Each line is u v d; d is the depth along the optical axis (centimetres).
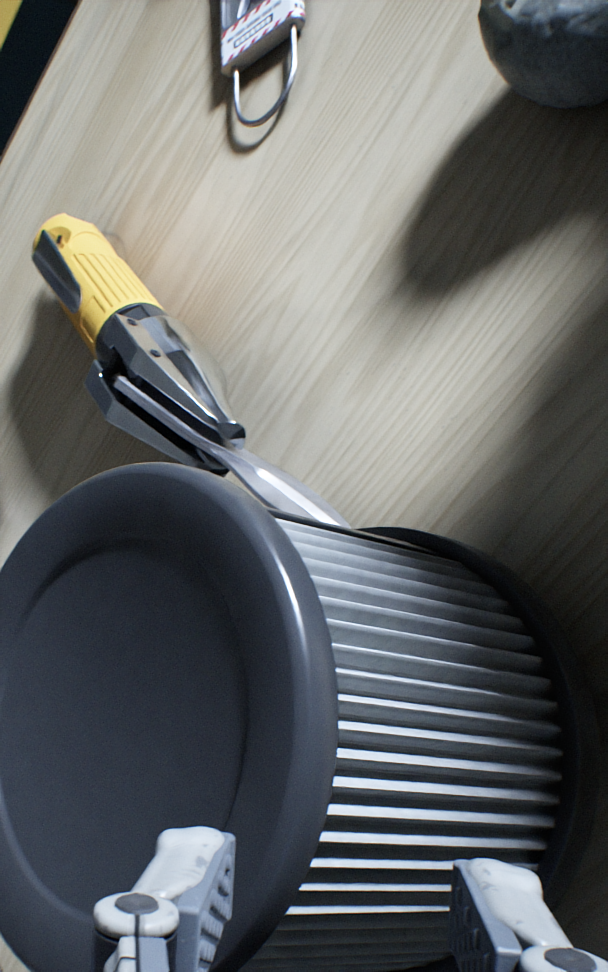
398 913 23.6
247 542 20.5
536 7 30.6
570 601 31.3
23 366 58.0
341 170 42.0
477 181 36.8
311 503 38.1
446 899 24.3
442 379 36.3
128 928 12.6
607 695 29.9
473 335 35.7
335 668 19.4
